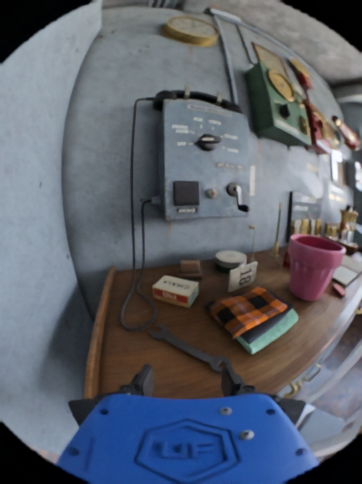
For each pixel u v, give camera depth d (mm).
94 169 359
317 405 355
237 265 408
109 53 215
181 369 168
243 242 569
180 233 486
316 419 197
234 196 374
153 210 443
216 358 179
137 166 395
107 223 413
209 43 277
